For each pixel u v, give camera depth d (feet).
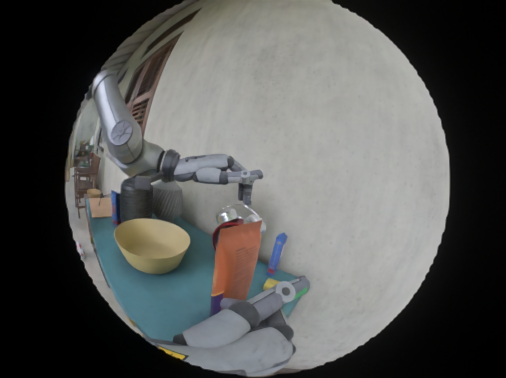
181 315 0.725
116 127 0.658
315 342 1.312
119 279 0.746
